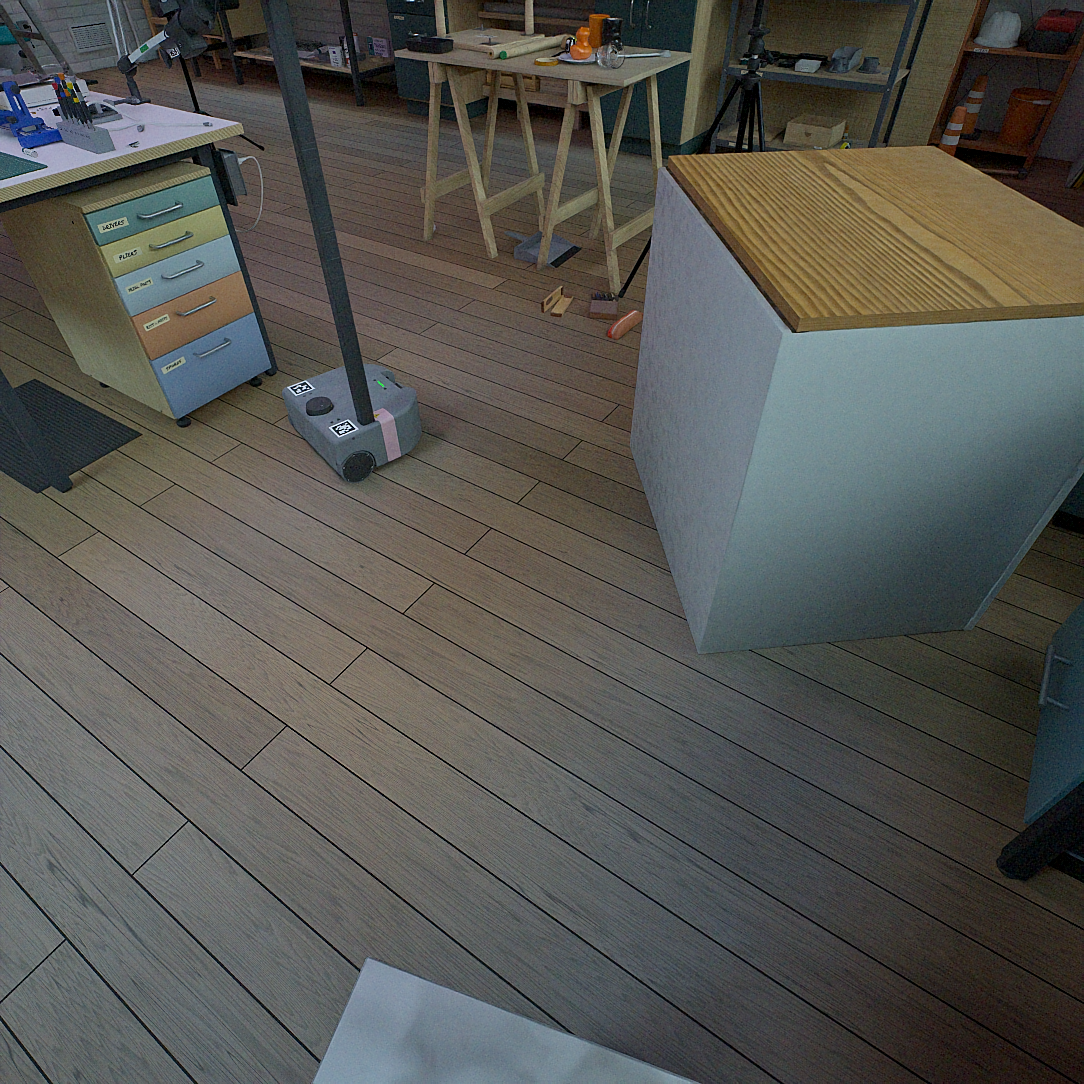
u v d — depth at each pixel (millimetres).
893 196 1281
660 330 1576
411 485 1896
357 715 1378
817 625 1450
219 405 2187
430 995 424
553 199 2674
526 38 2682
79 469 1950
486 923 1104
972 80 4037
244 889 1142
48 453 1796
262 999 1030
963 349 998
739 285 1087
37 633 1530
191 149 1806
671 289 1463
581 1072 396
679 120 3818
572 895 1133
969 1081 956
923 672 1446
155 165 1747
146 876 1157
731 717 1371
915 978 1046
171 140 1697
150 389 2002
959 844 1190
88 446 2028
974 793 1256
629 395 2219
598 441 2040
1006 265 1055
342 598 1601
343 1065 399
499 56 2498
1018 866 1120
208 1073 966
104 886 1146
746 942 1082
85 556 1703
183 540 1743
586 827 1214
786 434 1075
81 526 1782
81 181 1624
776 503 1180
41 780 1281
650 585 1626
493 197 2905
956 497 1218
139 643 1509
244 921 1107
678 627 1536
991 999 1026
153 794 1261
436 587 1625
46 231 1774
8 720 1372
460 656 1481
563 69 2353
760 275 1052
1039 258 1073
